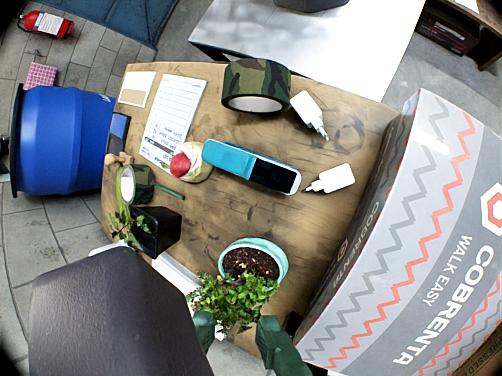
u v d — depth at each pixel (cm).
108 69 116.9
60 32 56.2
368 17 26.3
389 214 14.1
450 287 11.7
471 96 64.2
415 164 12.8
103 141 59.7
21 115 28.3
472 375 7.5
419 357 12.8
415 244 13.3
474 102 64.0
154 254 34.8
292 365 8.6
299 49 33.2
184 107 36.2
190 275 40.4
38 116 33.5
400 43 25.1
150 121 40.6
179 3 135.8
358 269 15.5
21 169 32.6
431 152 12.1
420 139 12.4
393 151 16.4
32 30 37.9
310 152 28.8
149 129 40.9
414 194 13.1
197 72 34.9
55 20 46.9
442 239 12.2
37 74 59.9
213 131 34.8
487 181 9.7
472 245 10.7
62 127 42.5
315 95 27.4
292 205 30.8
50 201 55.0
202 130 35.7
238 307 17.9
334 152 27.5
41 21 38.3
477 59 54.9
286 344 11.0
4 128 53.5
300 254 31.2
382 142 24.1
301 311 32.2
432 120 11.7
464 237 11.1
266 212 32.6
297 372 7.9
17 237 30.6
